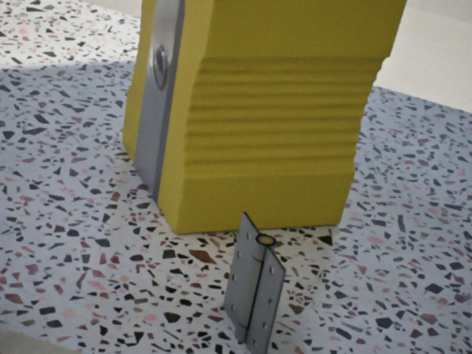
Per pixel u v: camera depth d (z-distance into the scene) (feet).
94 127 5.083
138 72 4.751
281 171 4.513
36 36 5.744
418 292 4.444
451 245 4.770
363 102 4.528
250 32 4.124
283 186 4.538
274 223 4.620
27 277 4.107
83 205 4.553
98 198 4.613
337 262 4.522
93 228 4.432
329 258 4.536
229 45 4.122
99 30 5.927
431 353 4.138
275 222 4.619
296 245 4.573
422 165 5.305
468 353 4.175
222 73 4.226
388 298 4.377
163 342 3.935
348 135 4.584
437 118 5.741
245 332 3.987
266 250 3.828
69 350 3.817
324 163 4.584
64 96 5.274
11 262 4.165
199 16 4.133
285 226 4.648
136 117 4.804
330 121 4.530
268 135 4.455
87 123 5.103
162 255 4.361
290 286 4.334
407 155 5.362
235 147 4.419
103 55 5.694
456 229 4.883
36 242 4.293
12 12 5.930
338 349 4.066
